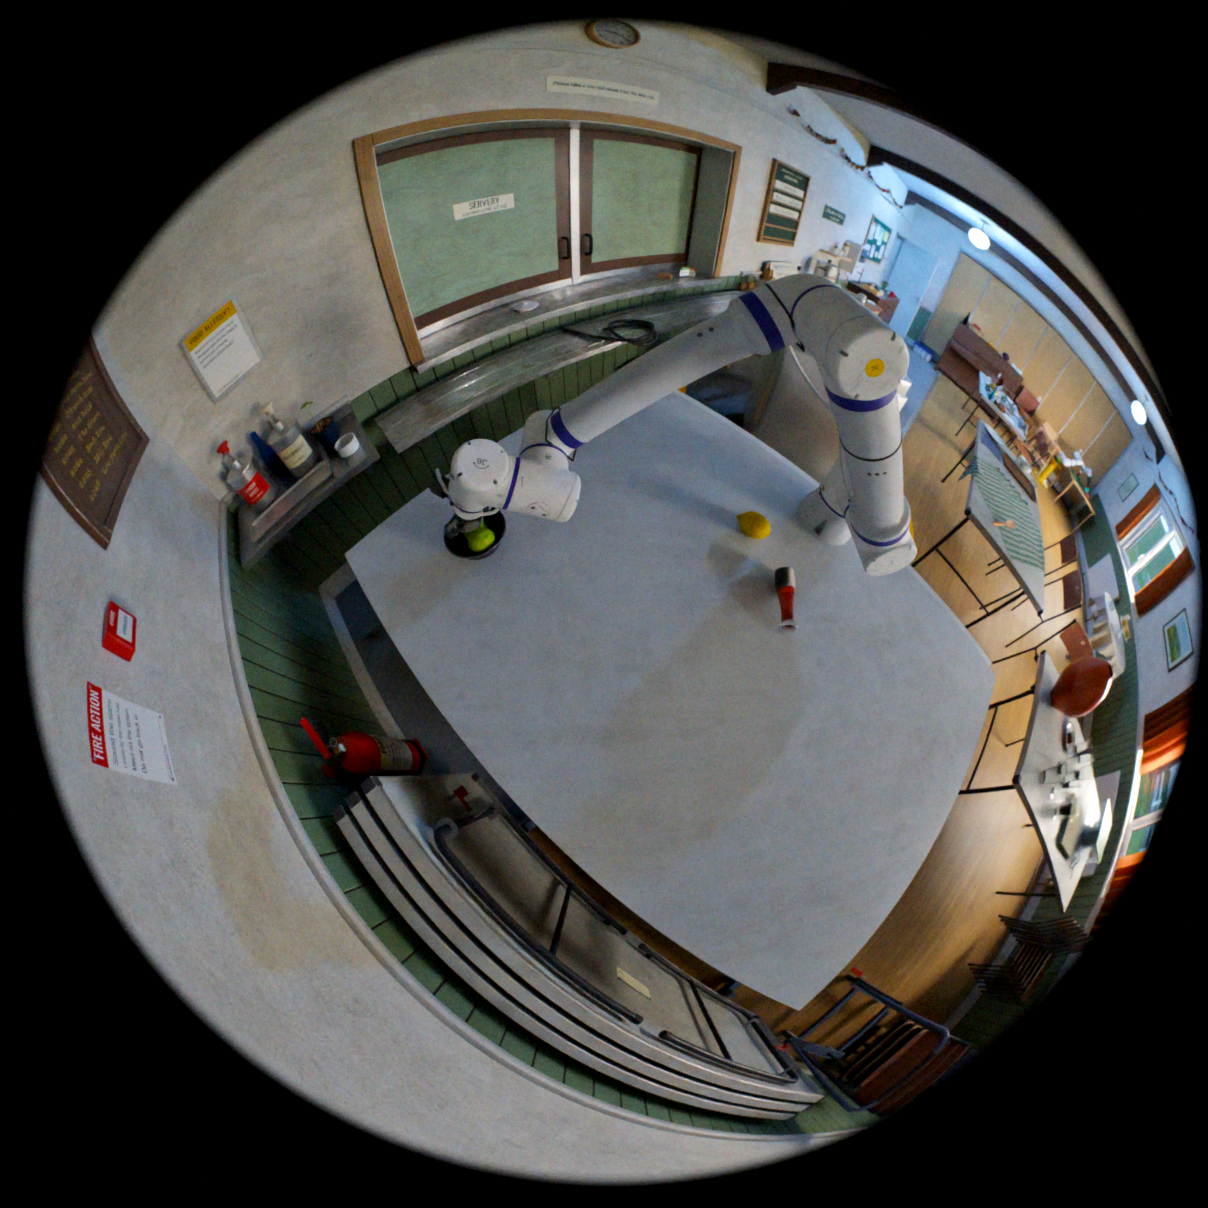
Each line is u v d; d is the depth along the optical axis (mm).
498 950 486
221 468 770
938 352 3688
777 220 1470
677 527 1003
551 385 1796
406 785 784
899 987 736
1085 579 2041
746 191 1156
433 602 889
